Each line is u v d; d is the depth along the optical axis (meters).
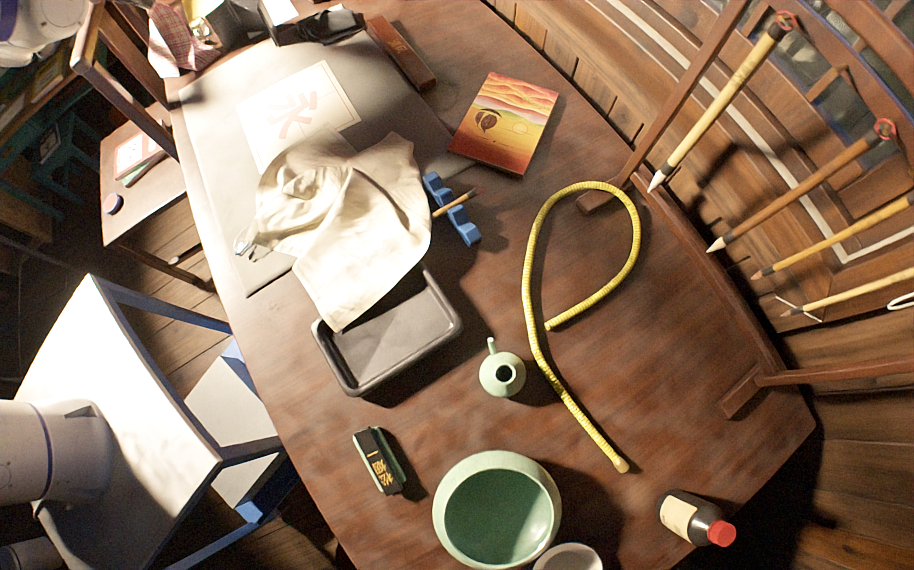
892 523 0.366
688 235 0.495
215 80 0.679
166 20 0.595
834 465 0.490
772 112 0.404
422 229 0.548
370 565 0.435
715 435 0.480
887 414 0.357
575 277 0.551
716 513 0.356
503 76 0.647
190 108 0.658
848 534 0.479
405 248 0.544
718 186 0.499
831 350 0.435
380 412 0.498
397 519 0.455
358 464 0.477
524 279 0.540
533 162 0.607
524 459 0.430
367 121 0.631
